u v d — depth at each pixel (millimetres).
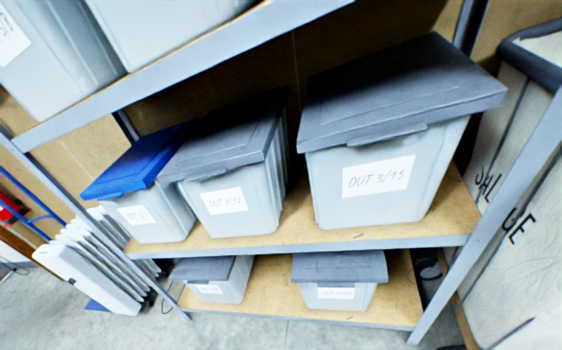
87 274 1103
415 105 354
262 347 1062
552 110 291
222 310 1095
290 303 991
